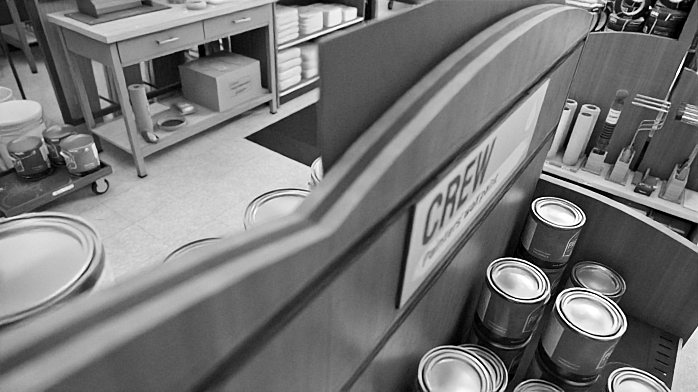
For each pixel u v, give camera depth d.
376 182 0.376
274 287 0.307
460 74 0.473
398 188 0.418
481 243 0.824
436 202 0.507
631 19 1.912
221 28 3.069
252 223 0.862
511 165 0.765
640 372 0.853
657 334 1.080
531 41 0.603
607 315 0.802
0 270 0.490
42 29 2.720
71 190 2.632
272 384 0.356
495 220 0.852
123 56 2.595
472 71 0.477
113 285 0.246
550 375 0.843
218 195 2.888
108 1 2.733
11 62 3.155
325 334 0.405
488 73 0.507
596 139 2.088
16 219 0.549
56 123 3.523
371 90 0.413
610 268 1.069
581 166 2.072
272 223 0.338
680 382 1.976
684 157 1.922
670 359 1.026
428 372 0.690
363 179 0.377
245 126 3.627
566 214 1.031
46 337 0.209
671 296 1.045
